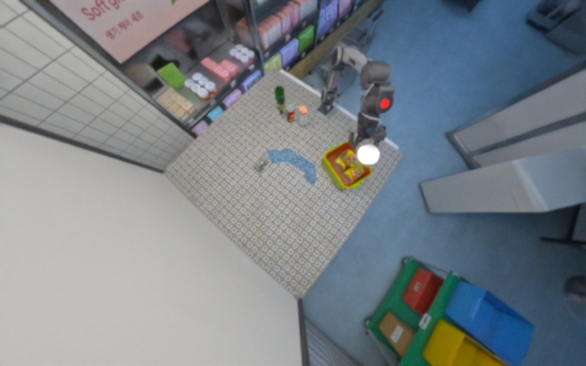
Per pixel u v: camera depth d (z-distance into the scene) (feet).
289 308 2.122
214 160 3.126
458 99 6.791
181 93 3.854
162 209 1.995
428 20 8.085
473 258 5.167
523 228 5.400
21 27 1.352
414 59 7.353
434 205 5.202
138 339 0.764
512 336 2.827
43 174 1.134
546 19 7.627
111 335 0.705
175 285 1.202
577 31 6.984
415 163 6.027
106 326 0.719
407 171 5.947
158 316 0.925
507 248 5.235
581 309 4.692
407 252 5.240
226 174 3.056
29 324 0.561
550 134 3.882
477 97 6.832
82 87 1.917
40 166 1.170
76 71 1.793
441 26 7.980
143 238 1.366
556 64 7.414
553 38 7.801
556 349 4.456
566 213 5.525
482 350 3.009
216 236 2.488
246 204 2.919
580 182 2.898
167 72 3.426
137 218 1.519
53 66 1.635
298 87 3.552
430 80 7.041
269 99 3.471
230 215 2.870
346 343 4.596
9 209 0.808
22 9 1.304
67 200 1.114
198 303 1.210
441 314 3.232
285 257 2.700
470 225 5.443
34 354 0.517
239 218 2.858
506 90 6.952
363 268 5.130
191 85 3.676
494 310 3.219
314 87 6.879
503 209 3.370
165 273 1.229
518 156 4.631
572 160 3.018
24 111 1.658
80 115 2.063
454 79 7.075
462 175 4.171
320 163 3.109
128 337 0.743
